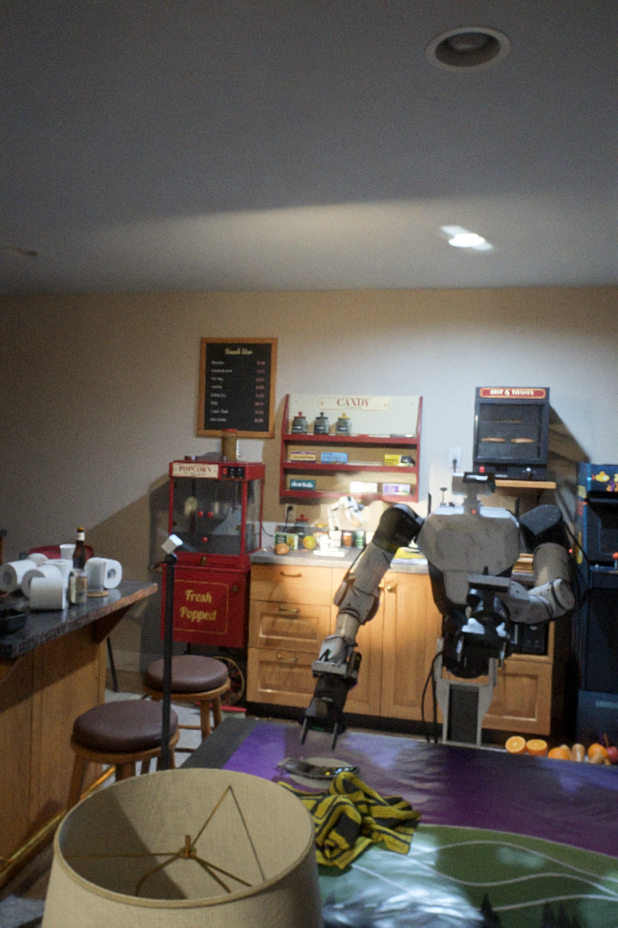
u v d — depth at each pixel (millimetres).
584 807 1619
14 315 4900
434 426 4309
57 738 2721
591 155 2303
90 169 2572
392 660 3784
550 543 2009
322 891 1279
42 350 4858
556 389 4159
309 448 4464
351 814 1410
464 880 1328
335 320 4429
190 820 822
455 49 1747
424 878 1330
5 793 2416
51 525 4860
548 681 3618
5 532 4564
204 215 3050
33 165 2553
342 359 4423
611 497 3724
